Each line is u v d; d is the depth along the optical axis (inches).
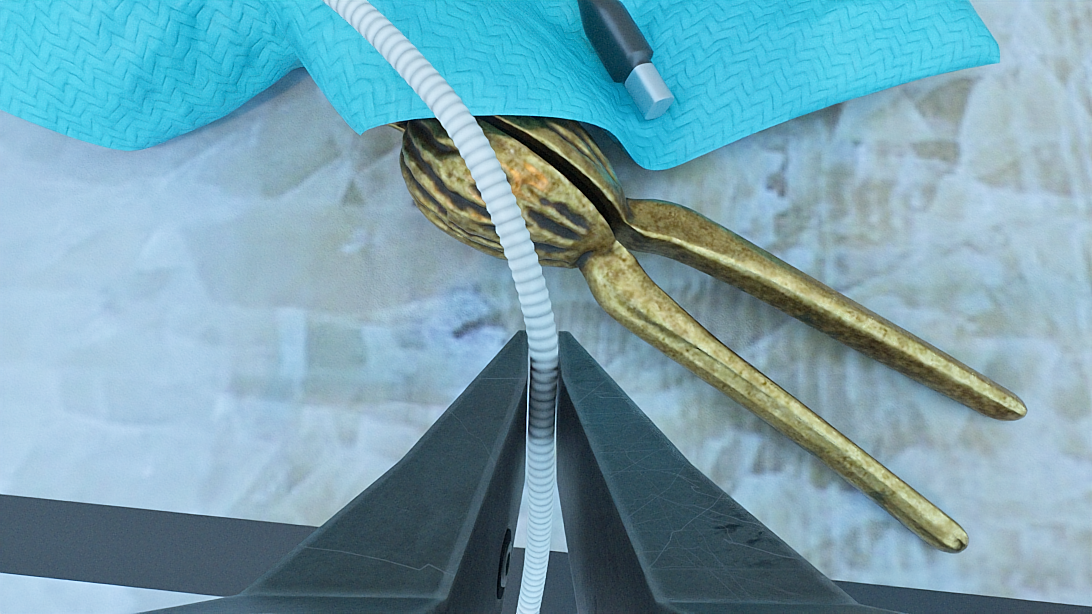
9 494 6.79
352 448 6.86
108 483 6.81
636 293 6.41
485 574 3.17
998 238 7.34
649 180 7.58
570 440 3.78
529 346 4.15
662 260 7.33
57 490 6.80
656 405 6.93
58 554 6.63
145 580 6.55
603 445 3.30
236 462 6.84
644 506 2.90
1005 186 7.49
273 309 7.25
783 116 7.28
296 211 7.55
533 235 6.20
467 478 3.03
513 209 3.92
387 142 7.75
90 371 7.11
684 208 6.70
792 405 6.33
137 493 6.78
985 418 6.84
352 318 7.22
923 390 6.92
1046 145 7.62
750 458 6.77
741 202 7.49
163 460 6.86
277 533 6.65
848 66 7.22
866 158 7.61
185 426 6.94
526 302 4.01
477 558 2.93
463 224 6.30
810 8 7.26
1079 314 7.10
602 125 6.40
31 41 6.53
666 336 6.39
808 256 7.32
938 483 6.68
